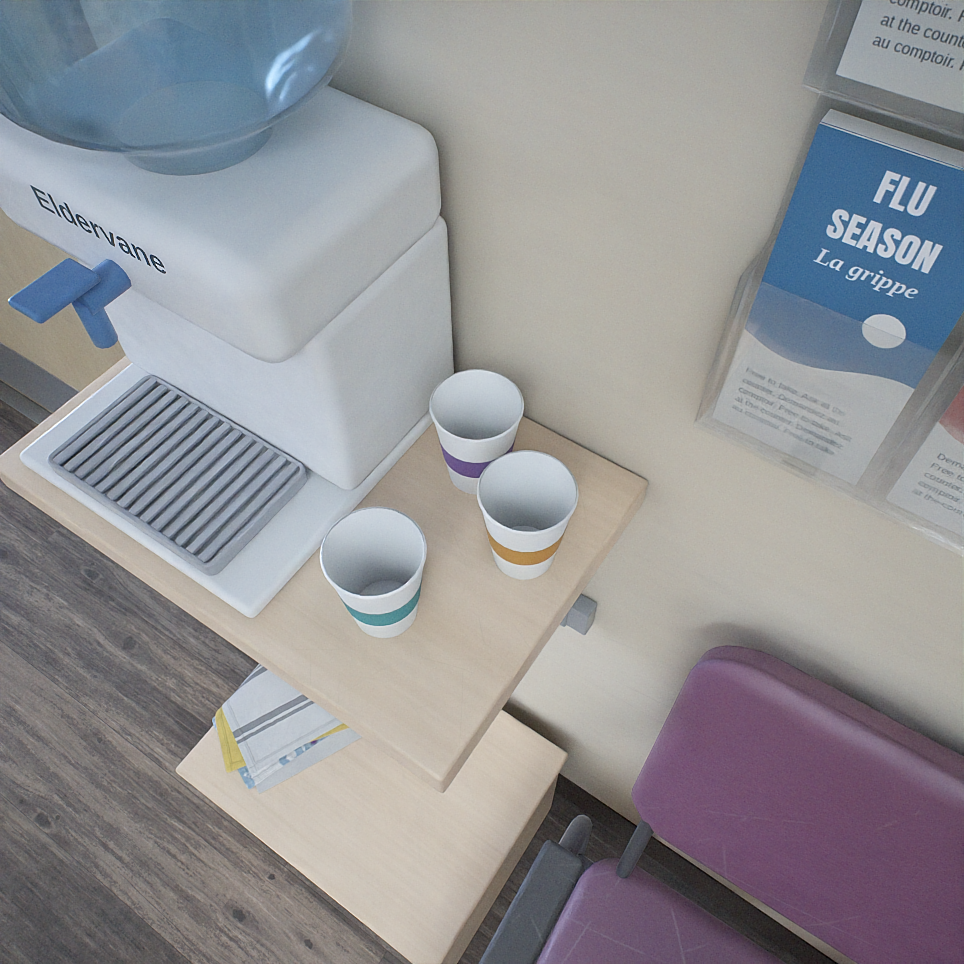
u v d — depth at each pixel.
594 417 0.717
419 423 0.746
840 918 0.852
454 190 0.626
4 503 1.891
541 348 0.694
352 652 0.643
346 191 0.526
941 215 0.413
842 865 0.798
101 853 1.489
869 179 0.421
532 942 0.830
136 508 0.675
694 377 0.617
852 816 0.748
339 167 0.536
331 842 1.195
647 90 0.483
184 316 0.554
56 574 1.792
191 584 0.676
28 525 1.859
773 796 0.792
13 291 1.567
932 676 0.699
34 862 1.483
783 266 0.478
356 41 0.582
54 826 1.515
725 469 0.667
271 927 1.423
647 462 0.718
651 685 1.014
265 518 0.679
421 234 0.601
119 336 0.744
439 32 0.537
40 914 1.439
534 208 0.593
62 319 1.522
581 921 1.003
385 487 0.727
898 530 0.607
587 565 0.684
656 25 0.454
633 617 0.922
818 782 0.746
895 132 0.412
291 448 0.697
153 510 0.674
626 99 0.494
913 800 0.697
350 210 0.525
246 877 1.465
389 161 0.544
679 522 0.752
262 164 0.538
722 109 0.465
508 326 0.699
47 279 0.529
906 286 0.446
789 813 0.794
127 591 1.769
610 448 0.734
